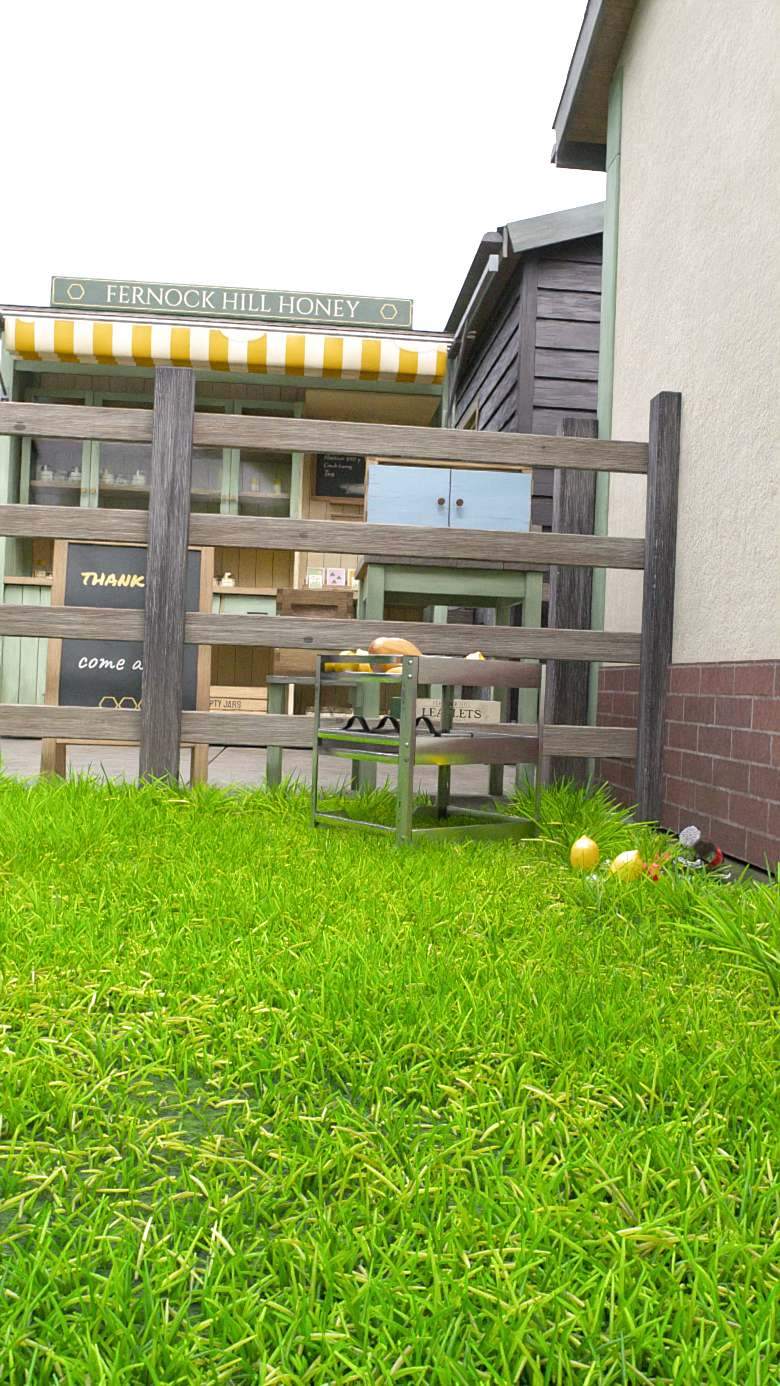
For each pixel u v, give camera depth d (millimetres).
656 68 3429
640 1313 632
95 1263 651
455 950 1466
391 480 3530
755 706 2493
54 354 5558
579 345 5484
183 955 1409
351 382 5910
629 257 3666
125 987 1234
